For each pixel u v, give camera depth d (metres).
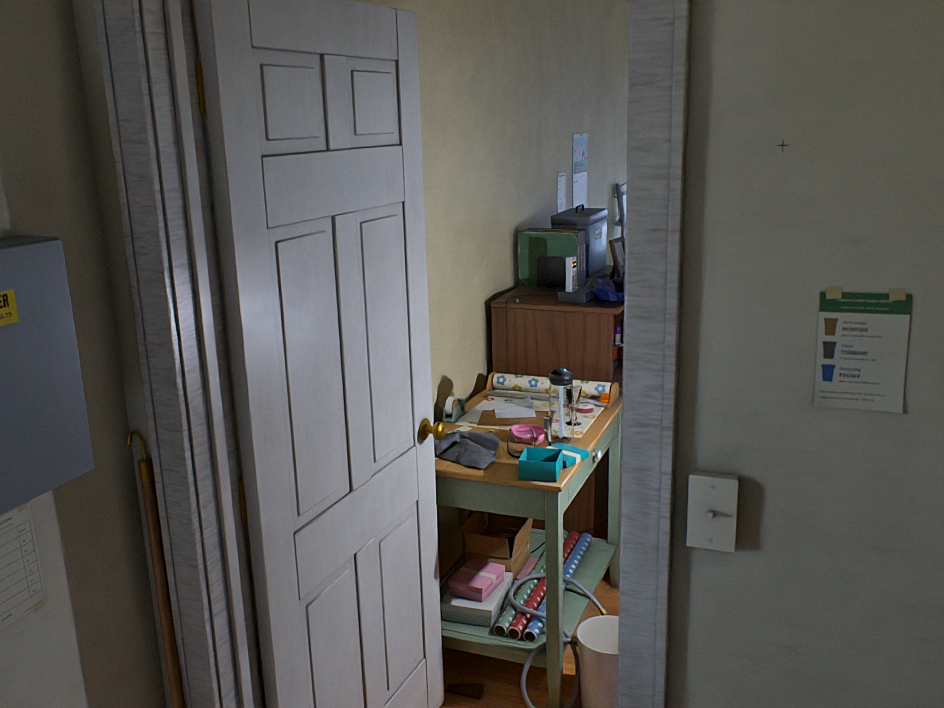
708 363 1.270
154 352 1.624
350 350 2.092
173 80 1.545
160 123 1.530
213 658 1.785
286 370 1.874
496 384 3.356
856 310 1.177
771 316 1.221
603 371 3.322
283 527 1.900
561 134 4.250
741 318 1.237
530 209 3.899
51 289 1.411
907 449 1.198
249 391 1.756
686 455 1.316
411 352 2.383
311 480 1.990
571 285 3.350
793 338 1.217
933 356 1.157
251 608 1.895
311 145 1.894
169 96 1.545
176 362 1.619
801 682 1.338
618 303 3.320
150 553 1.787
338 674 2.169
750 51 1.148
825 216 1.164
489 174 3.408
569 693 2.814
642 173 1.218
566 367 3.373
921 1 1.065
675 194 1.204
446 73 2.974
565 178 4.362
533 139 3.867
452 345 3.191
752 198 1.192
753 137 1.172
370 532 2.252
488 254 3.460
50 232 1.515
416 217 2.342
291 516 1.925
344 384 2.086
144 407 1.694
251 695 1.890
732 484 1.273
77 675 1.645
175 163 1.571
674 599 1.382
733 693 1.385
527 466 2.533
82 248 1.583
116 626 1.729
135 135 1.519
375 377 2.218
